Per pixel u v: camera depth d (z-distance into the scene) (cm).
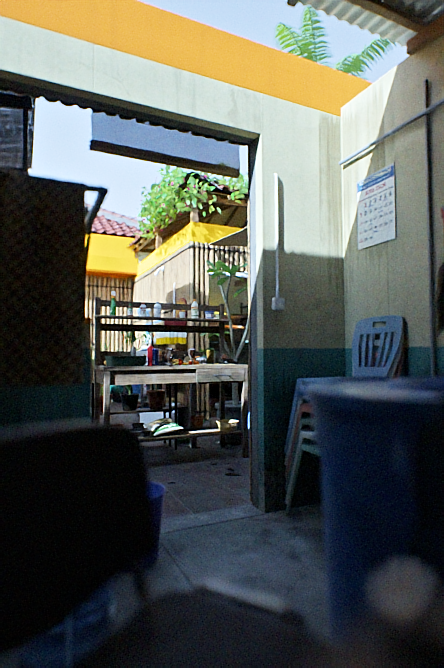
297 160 273.5
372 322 259.5
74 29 217.7
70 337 160.2
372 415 86.9
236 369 388.5
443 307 208.1
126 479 85.0
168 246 710.5
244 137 267.0
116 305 396.5
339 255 284.8
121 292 912.7
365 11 217.8
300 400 245.8
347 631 96.0
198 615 74.5
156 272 716.1
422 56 231.4
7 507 65.5
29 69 207.7
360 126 273.5
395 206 246.7
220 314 439.7
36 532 68.8
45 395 204.4
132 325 402.0
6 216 152.5
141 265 871.3
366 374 251.9
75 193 164.5
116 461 84.2
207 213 860.5
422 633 19.9
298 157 274.0
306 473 266.0
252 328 268.9
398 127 240.3
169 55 239.2
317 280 276.1
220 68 252.6
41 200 160.6
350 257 280.0
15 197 153.2
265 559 195.8
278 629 69.8
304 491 264.8
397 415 81.3
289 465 248.0
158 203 598.6
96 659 66.9
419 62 233.2
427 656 18.4
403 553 82.4
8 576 63.5
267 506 253.2
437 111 222.5
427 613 19.2
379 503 85.8
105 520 79.8
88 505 77.7
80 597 73.2
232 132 260.9
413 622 19.8
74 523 74.8
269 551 203.8
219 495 285.5
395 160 247.2
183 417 395.7
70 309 161.1
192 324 603.1
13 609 63.2
